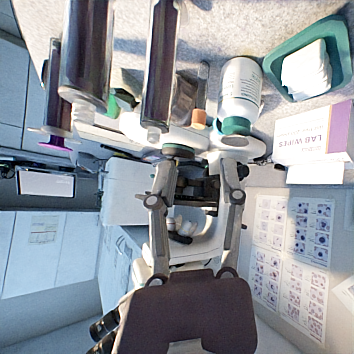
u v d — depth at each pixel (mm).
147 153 699
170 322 64
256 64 192
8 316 1706
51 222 1612
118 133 476
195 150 401
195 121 193
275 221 644
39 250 1578
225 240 93
